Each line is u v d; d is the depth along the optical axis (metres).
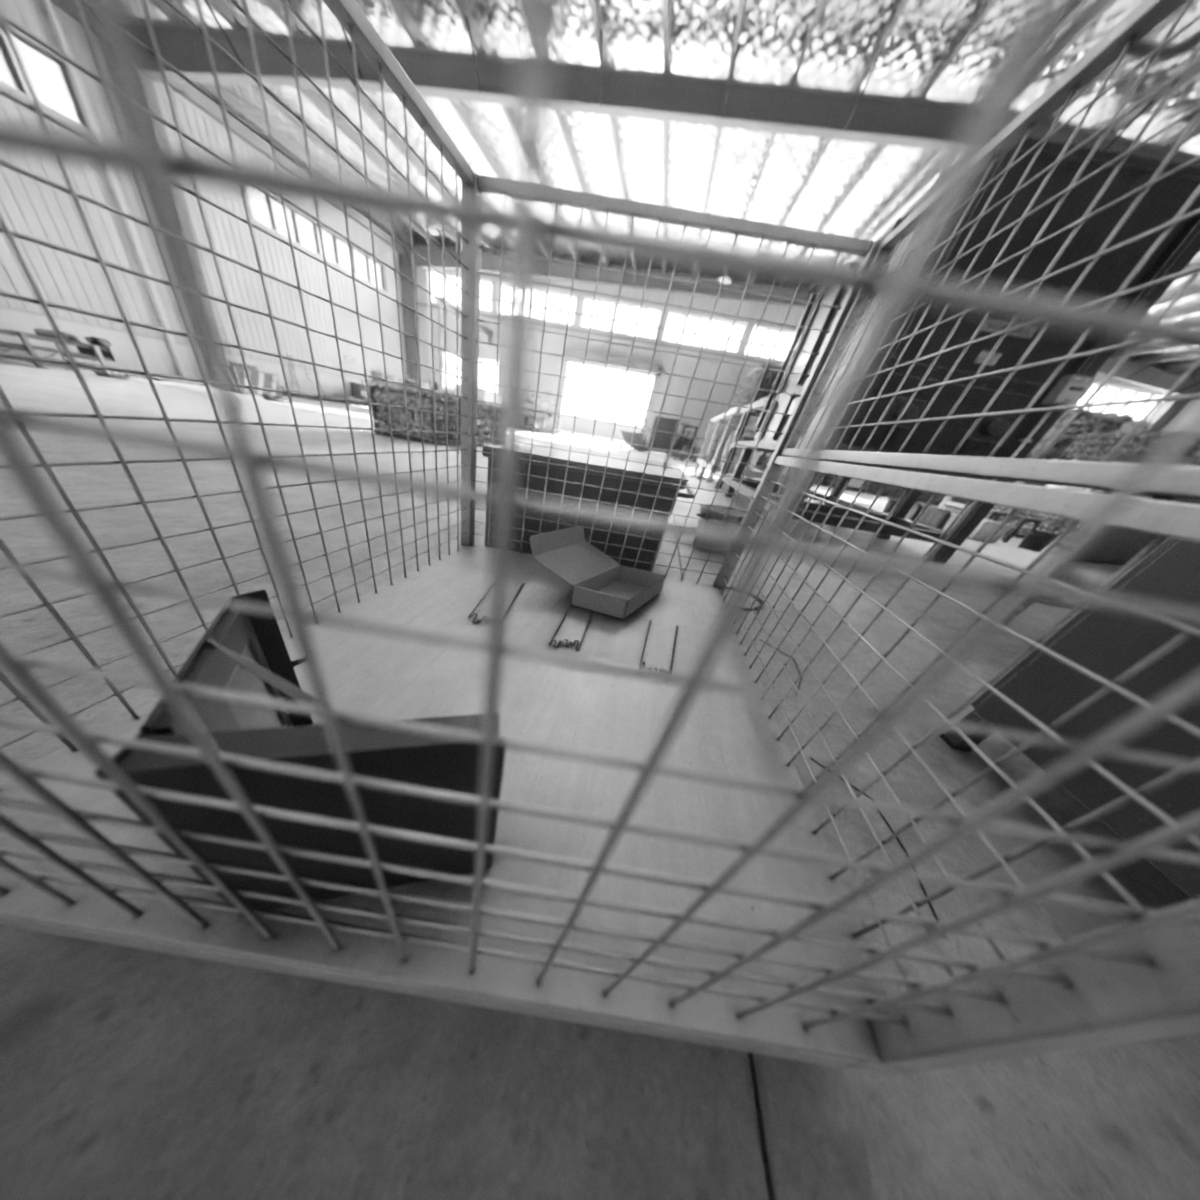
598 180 10.828
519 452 0.065
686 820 0.411
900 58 6.655
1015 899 0.136
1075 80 0.363
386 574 1.213
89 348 7.974
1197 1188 0.330
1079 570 1.453
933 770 0.767
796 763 0.726
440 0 6.646
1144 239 1.888
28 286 7.630
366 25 0.439
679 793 0.441
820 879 0.374
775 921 0.334
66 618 0.783
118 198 8.336
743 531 1.019
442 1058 0.331
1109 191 1.812
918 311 2.090
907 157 8.714
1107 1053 0.404
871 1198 0.300
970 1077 0.371
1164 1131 0.358
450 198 0.050
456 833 0.283
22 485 0.076
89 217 8.114
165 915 0.276
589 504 1.158
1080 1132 0.349
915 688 0.086
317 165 11.672
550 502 0.073
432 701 0.516
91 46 0.272
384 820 0.249
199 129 9.339
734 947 0.311
